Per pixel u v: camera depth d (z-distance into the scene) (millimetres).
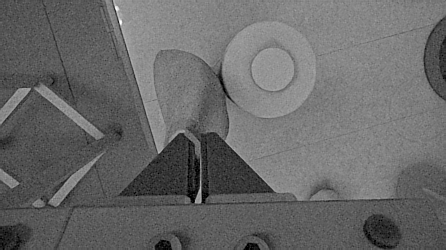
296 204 64
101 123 1320
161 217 61
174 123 142
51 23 1269
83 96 1305
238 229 60
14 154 1309
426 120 507
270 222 61
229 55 234
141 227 59
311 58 238
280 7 474
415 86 500
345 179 508
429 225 62
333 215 63
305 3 476
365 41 488
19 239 56
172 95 193
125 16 461
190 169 102
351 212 63
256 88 237
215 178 97
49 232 57
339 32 484
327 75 489
